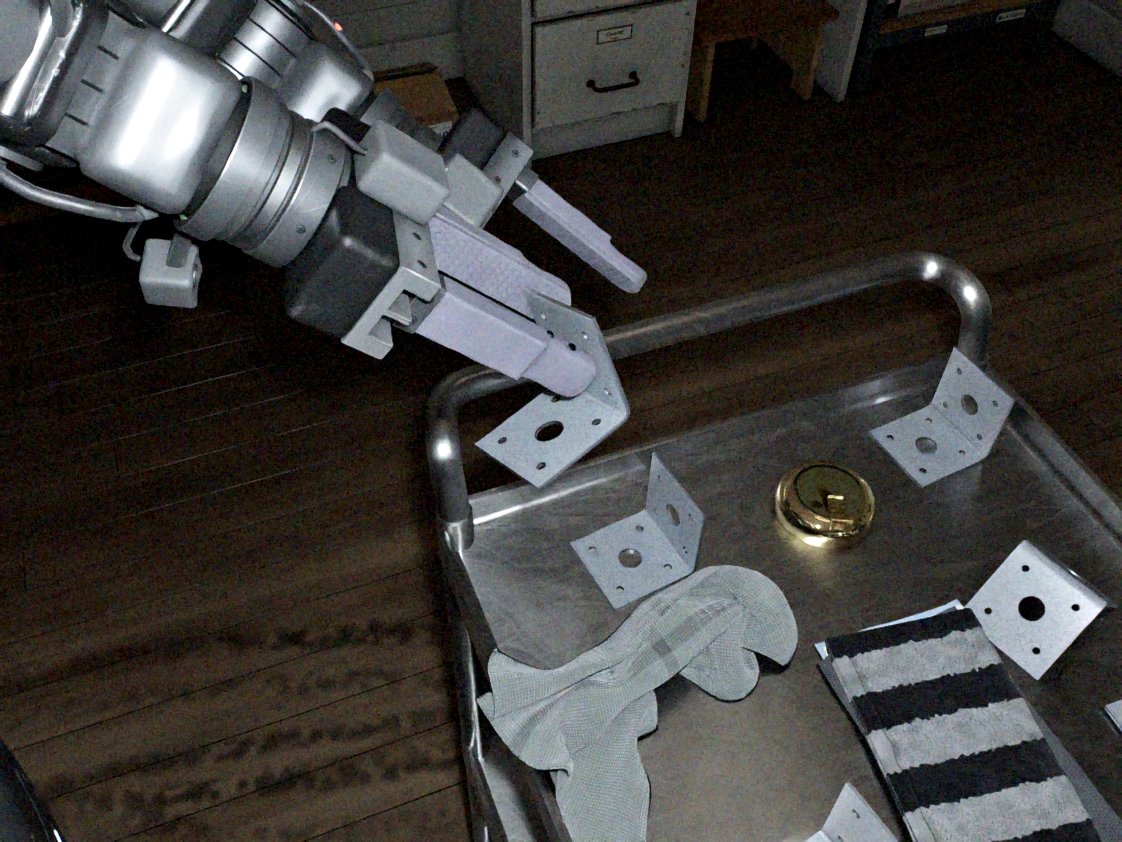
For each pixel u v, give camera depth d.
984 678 0.638
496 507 0.729
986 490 0.754
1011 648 0.660
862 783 0.606
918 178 2.385
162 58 0.387
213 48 0.565
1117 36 2.669
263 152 0.410
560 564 0.706
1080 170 2.414
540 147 2.395
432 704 1.492
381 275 0.424
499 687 0.596
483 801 0.898
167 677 1.515
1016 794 0.590
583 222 0.661
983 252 2.206
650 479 0.708
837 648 0.651
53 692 1.497
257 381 1.922
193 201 0.418
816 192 2.343
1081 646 0.668
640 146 2.457
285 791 1.404
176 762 1.430
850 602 0.688
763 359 1.978
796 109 2.576
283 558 1.658
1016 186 2.368
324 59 0.587
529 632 0.670
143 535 1.685
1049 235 2.248
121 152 0.390
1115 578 0.704
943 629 0.661
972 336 0.789
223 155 0.410
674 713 0.634
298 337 2.002
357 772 1.423
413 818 1.382
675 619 0.628
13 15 0.320
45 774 1.415
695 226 2.253
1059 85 2.670
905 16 2.571
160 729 1.461
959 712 0.623
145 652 1.543
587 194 2.326
